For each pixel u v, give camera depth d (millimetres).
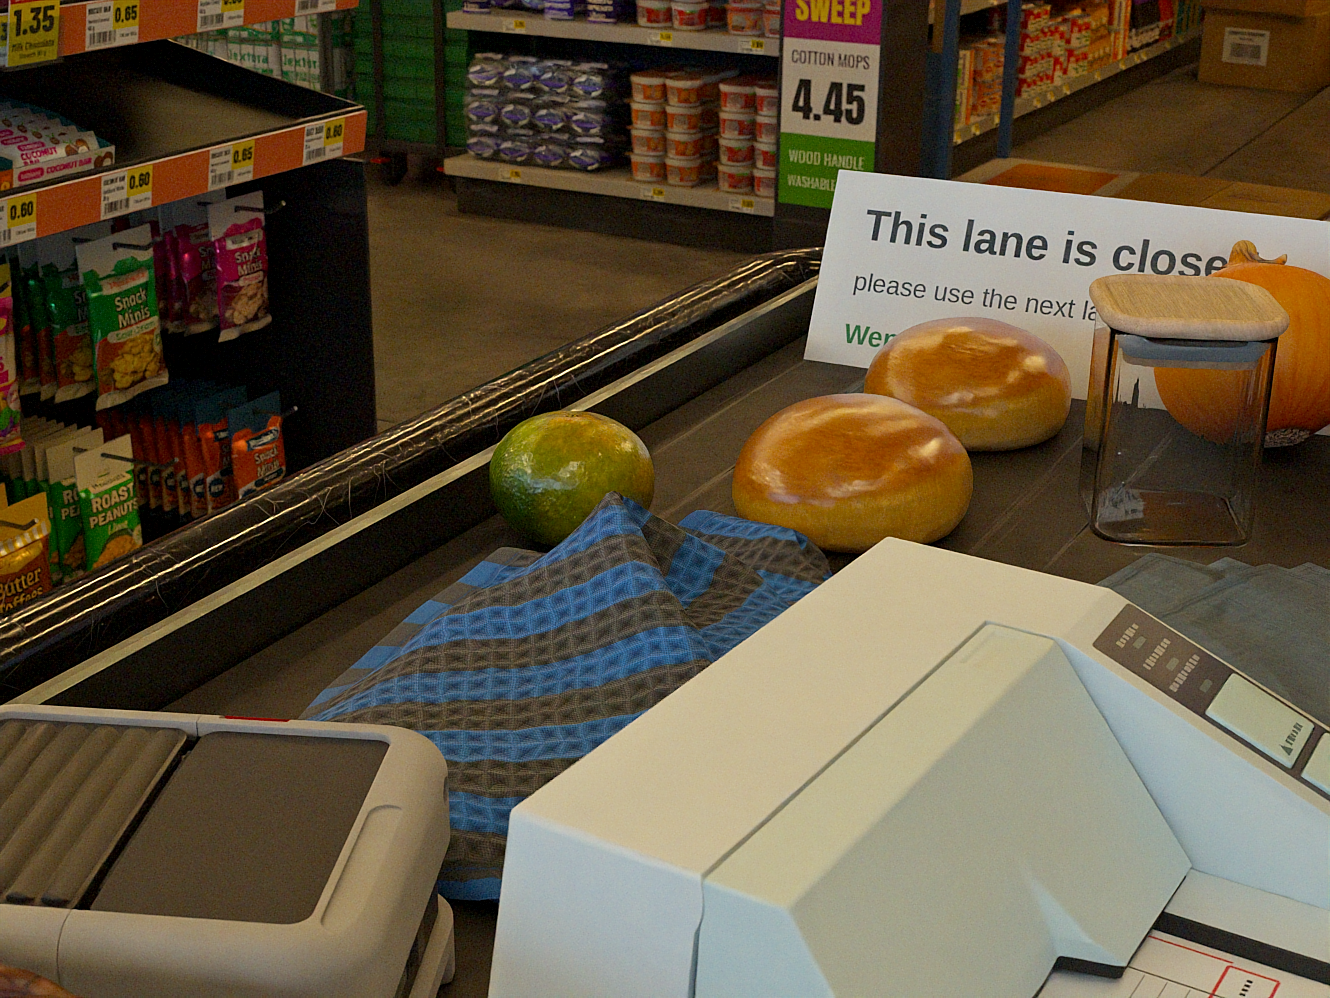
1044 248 927
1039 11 6086
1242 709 425
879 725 385
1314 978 394
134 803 424
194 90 2169
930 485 720
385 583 697
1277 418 805
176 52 2193
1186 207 903
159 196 1830
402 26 5183
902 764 370
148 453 2229
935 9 4485
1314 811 405
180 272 2107
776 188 4258
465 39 5097
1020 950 370
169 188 1839
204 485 2202
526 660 573
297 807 424
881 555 468
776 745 376
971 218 943
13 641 597
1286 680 621
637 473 713
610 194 4835
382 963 385
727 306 1008
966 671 409
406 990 432
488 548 729
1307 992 390
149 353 1973
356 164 2129
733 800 356
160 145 1958
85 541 2029
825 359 965
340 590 680
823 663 411
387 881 397
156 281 2128
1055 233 926
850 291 963
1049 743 403
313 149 2024
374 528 692
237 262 2089
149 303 1964
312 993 372
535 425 719
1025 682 407
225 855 405
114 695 583
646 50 5190
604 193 4843
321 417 2277
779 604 620
